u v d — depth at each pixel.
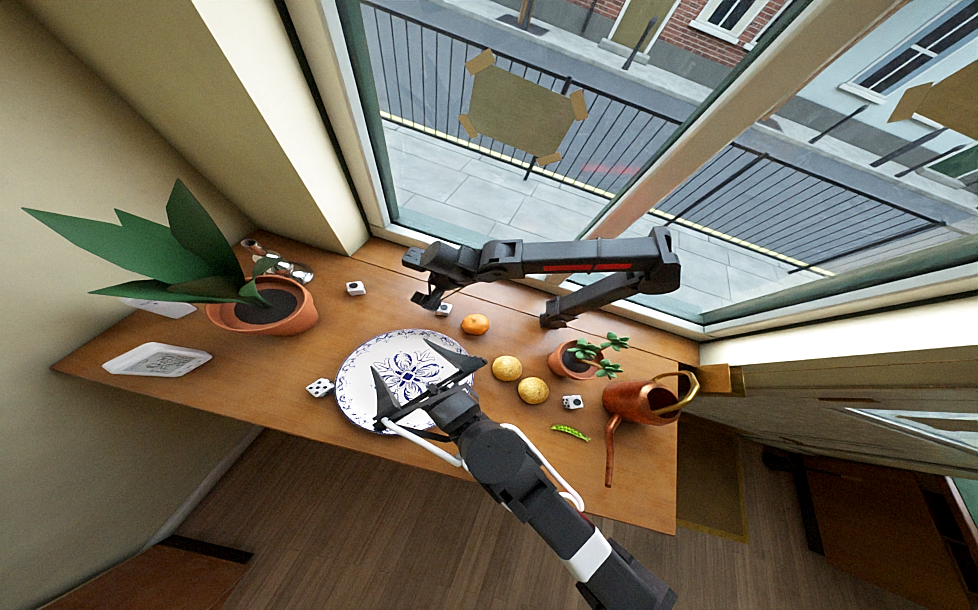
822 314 0.554
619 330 0.782
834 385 0.643
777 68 0.248
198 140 0.428
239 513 1.066
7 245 0.364
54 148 0.358
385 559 1.092
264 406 0.501
